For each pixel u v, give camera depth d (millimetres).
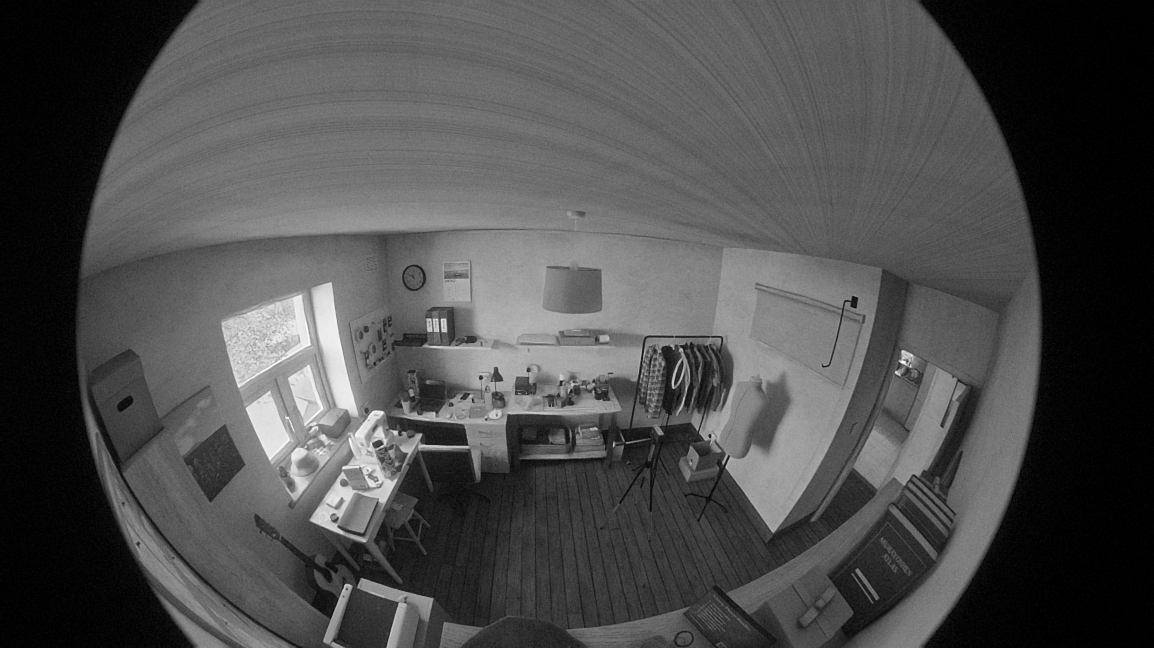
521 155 444
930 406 977
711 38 105
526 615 1272
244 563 282
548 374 3135
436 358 2999
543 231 2680
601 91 218
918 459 965
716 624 201
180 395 379
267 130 144
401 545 1678
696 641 206
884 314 1008
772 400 2017
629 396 3291
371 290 2378
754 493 2000
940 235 155
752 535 1740
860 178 204
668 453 3110
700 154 351
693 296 2983
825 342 1445
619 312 2982
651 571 1621
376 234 2248
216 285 652
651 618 269
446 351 2983
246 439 796
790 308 1840
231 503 528
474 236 2660
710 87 171
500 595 1419
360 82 147
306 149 239
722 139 277
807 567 258
